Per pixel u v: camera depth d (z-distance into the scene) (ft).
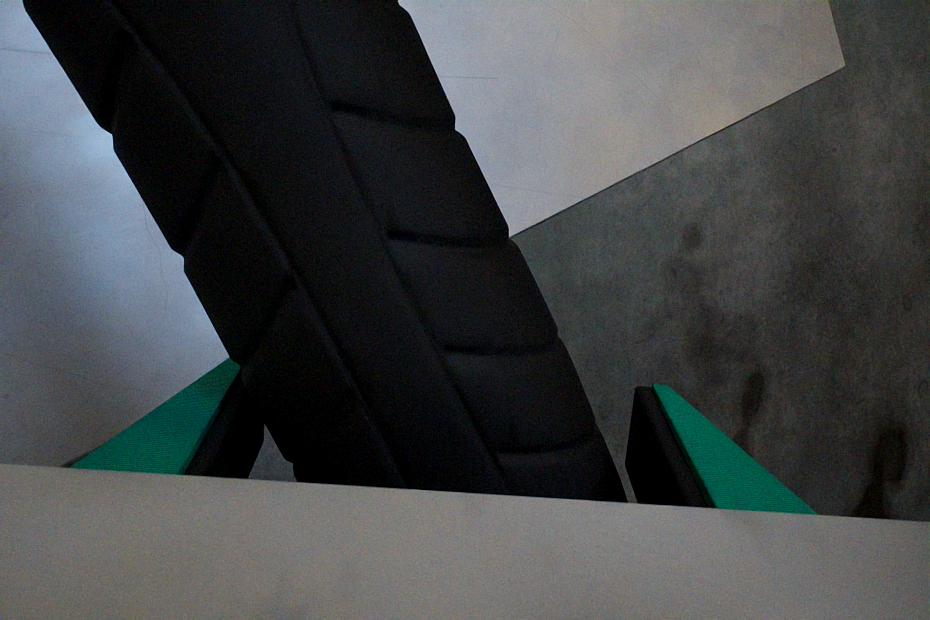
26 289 0.625
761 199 4.771
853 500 5.199
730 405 4.740
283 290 0.282
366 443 0.299
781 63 0.932
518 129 0.795
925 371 5.430
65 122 0.631
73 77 0.272
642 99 0.854
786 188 4.848
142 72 0.257
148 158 0.272
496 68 0.783
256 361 0.299
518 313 0.306
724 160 4.643
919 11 5.257
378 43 0.271
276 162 0.266
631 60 0.847
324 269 0.278
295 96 0.261
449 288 0.290
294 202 0.270
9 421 0.624
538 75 0.802
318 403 0.296
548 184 0.812
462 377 0.296
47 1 0.256
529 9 0.795
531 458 0.313
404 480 0.305
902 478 5.382
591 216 4.289
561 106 0.814
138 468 0.284
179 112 0.261
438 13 0.755
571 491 0.323
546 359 0.316
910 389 5.377
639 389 0.381
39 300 0.629
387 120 0.276
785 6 0.931
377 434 0.298
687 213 4.550
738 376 4.756
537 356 0.314
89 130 0.639
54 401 0.637
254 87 0.258
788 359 4.914
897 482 5.363
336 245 0.276
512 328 0.304
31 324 0.628
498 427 0.304
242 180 0.269
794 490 4.981
